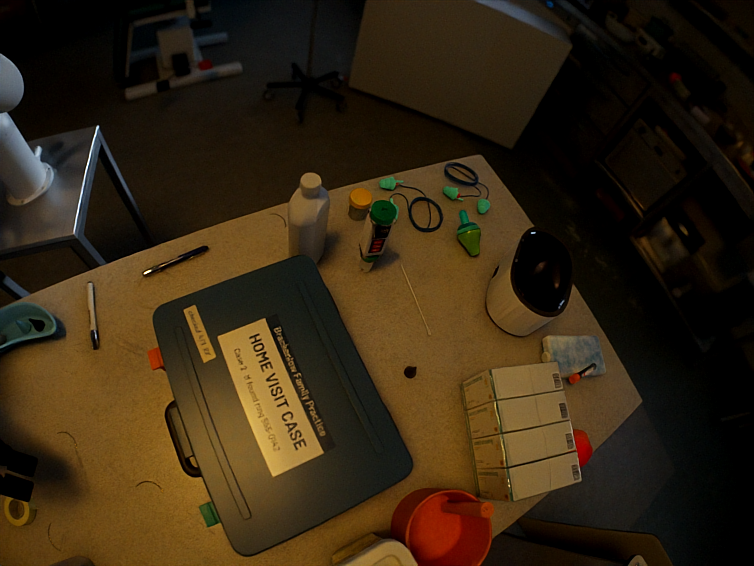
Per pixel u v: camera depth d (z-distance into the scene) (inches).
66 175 25.45
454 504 19.66
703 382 70.97
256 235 27.51
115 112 69.37
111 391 20.19
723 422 67.23
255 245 27.11
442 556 19.66
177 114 72.34
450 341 27.02
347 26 102.95
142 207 60.57
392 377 24.91
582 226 82.98
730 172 51.49
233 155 70.03
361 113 83.38
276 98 80.28
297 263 21.75
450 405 24.84
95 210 58.10
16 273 49.22
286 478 16.47
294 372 18.90
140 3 55.82
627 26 70.10
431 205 32.51
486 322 28.39
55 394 19.00
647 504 55.01
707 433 64.85
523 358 27.67
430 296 28.35
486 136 86.92
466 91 78.88
